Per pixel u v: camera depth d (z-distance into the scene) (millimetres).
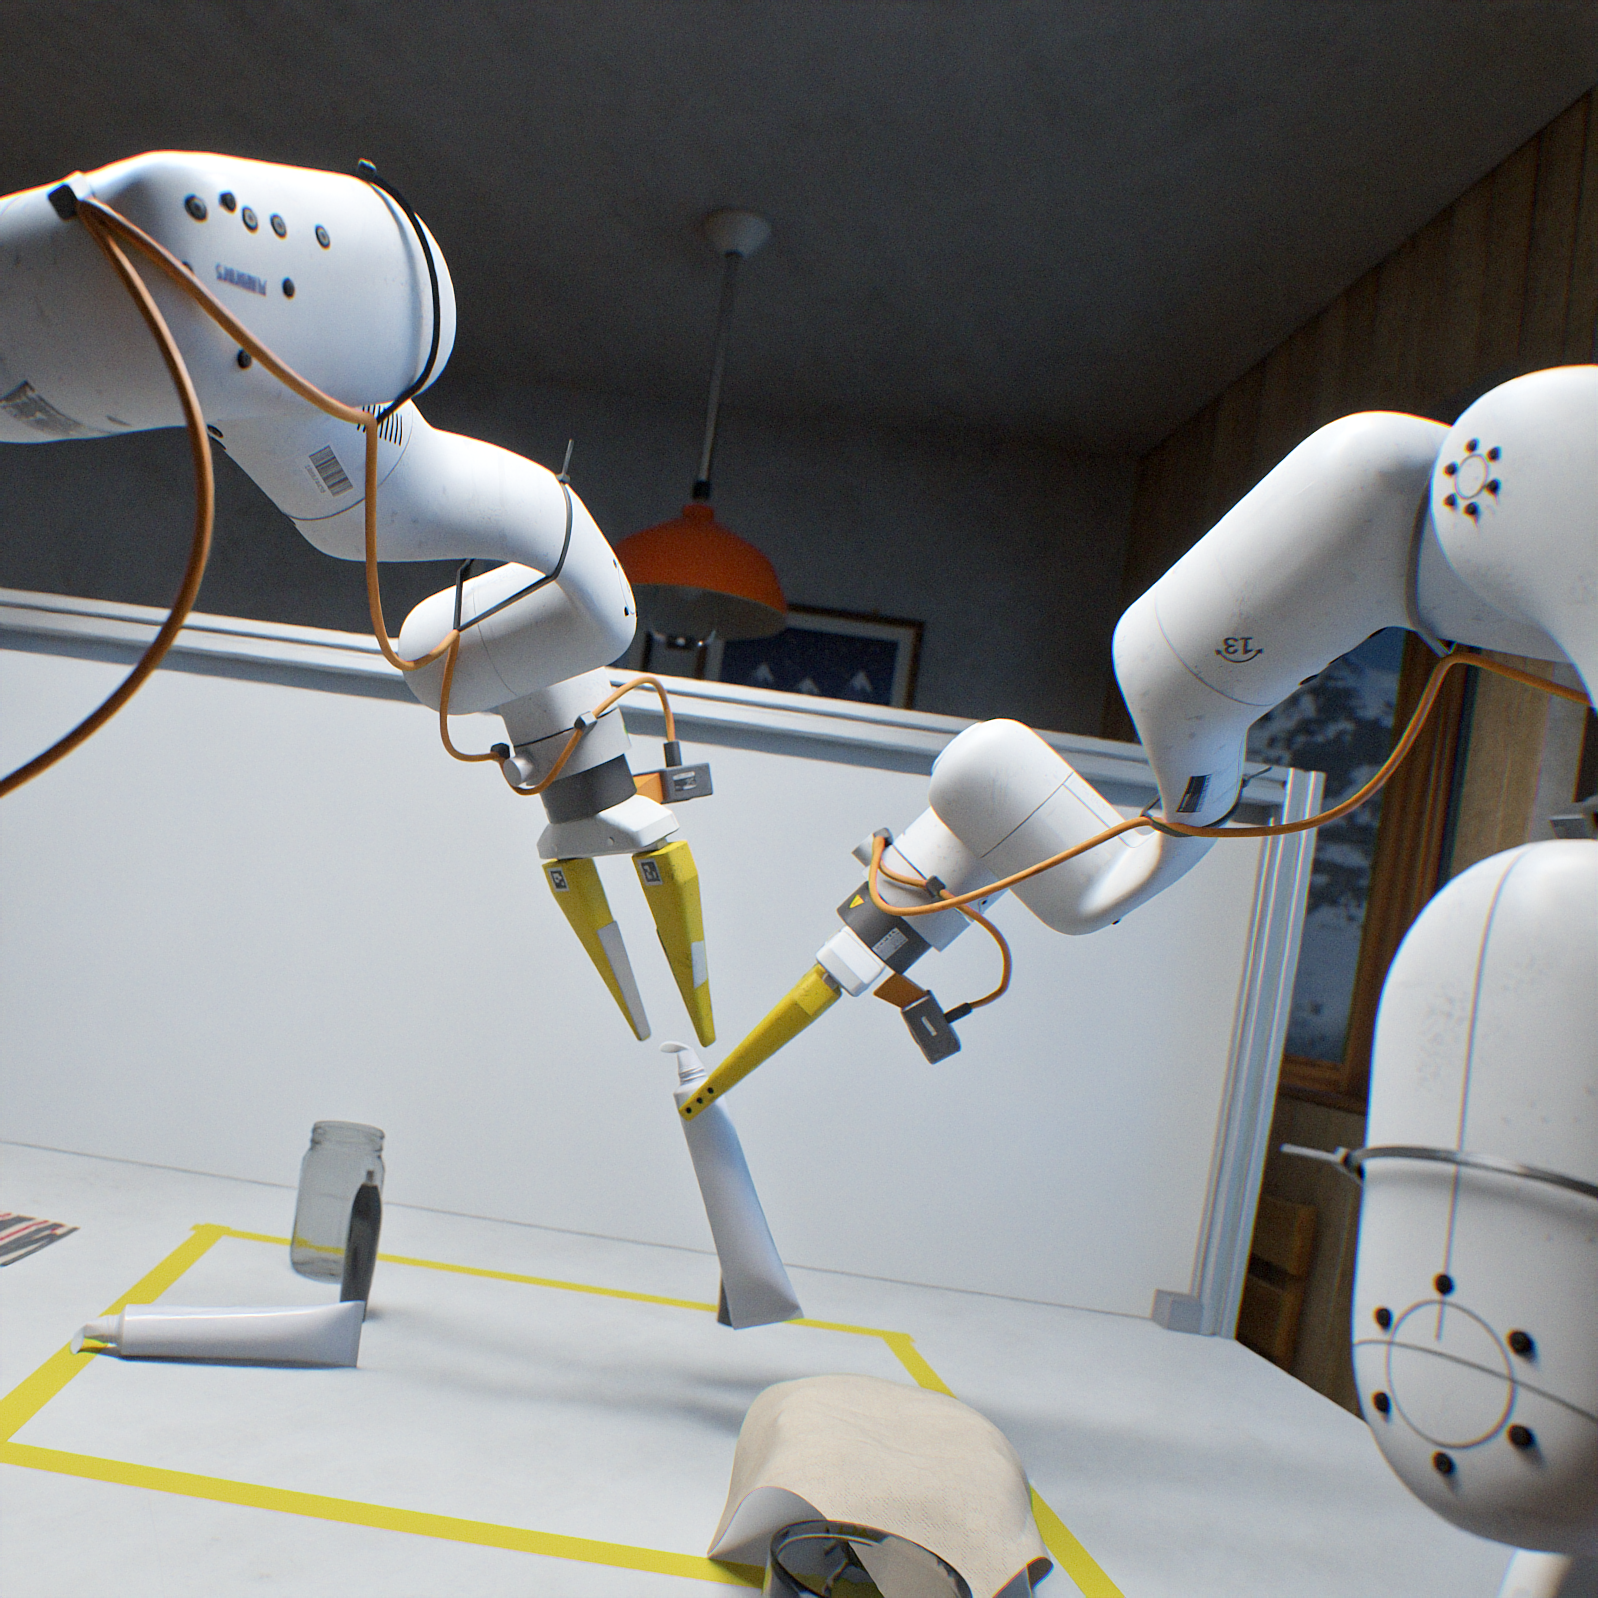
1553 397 405
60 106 2278
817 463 3190
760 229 2326
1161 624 616
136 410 443
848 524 3188
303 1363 971
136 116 2281
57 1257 1135
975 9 1716
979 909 847
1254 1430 1118
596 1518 785
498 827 1492
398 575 3280
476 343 3053
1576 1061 331
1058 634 3155
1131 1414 1119
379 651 1461
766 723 1432
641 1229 1497
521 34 1918
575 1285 1283
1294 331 2404
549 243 2536
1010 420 3022
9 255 426
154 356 417
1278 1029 1411
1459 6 1546
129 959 1520
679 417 3214
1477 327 1845
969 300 2502
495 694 769
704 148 2142
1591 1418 318
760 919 1479
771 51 1871
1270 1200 2023
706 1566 743
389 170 2352
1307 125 1825
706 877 1481
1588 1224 324
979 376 2822
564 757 824
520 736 844
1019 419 3008
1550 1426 325
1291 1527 910
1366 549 524
